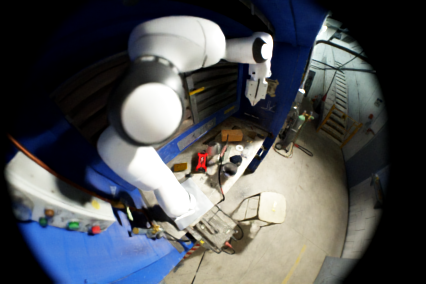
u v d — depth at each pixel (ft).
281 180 4.629
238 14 0.329
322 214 2.573
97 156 1.075
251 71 0.945
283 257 2.154
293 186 4.200
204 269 2.606
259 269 2.149
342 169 3.403
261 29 0.540
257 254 2.645
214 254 3.029
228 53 0.777
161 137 0.371
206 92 2.058
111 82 0.833
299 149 5.669
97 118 0.914
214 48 0.380
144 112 0.259
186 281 2.247
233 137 2.983
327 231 1.869
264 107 2.729
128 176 0.560
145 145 0.355
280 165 5.238
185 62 0.397
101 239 0.488
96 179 1.036
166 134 0.377
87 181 0.824
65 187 0.316
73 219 0.287
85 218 0.368
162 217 1.925
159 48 0.272
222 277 2.253
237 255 2.829
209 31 0.293
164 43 0.263
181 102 0.343
